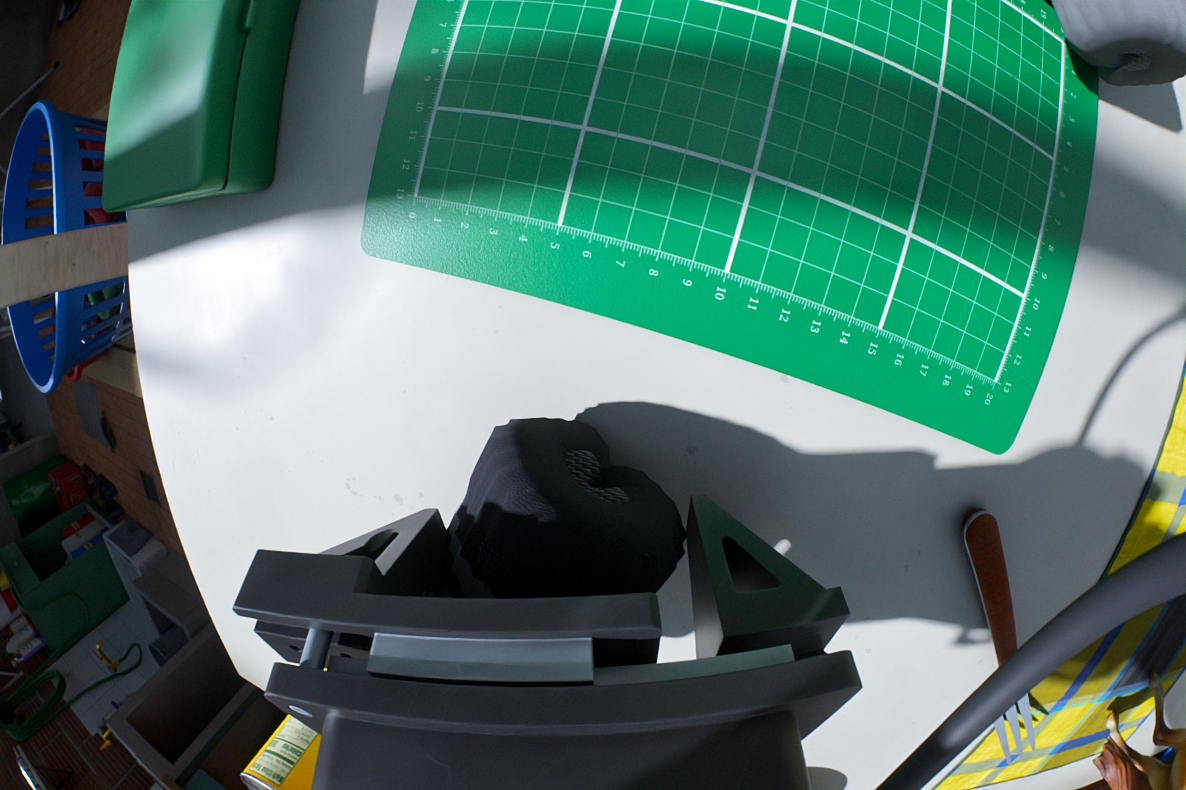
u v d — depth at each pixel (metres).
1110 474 0.116
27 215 0.370
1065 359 0.112
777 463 0.149
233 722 1.020
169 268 0.181
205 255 0.173
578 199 0.133
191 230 0.171
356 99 0.138
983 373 0.121
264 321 0.175
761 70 0.110
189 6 0.095
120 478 1.641
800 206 0.121
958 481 0.136
